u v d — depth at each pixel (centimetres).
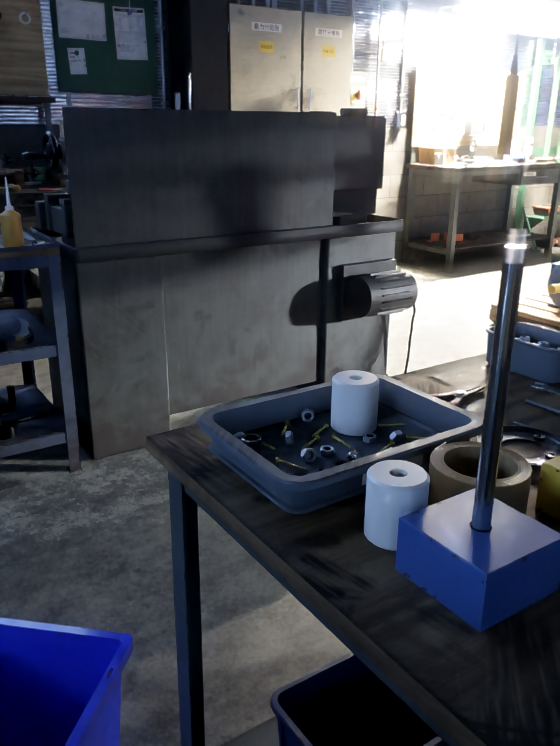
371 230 303.4
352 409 89.8
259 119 259.6
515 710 50.7
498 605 58.7
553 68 693.2
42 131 448.7
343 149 298.0
